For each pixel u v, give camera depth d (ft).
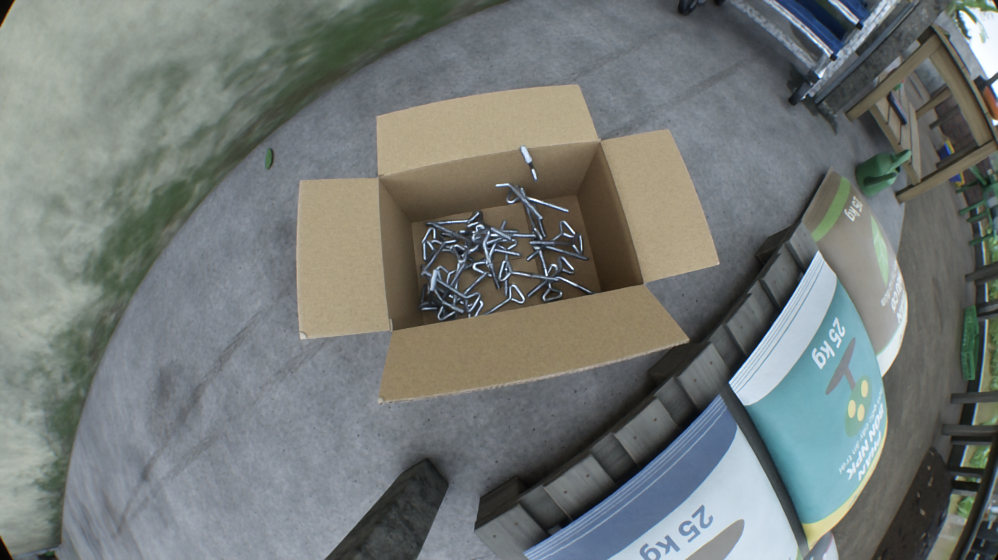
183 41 1.079
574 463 1.551
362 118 2.502
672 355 1.943
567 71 2.588
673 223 1.468
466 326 1.385
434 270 1.765
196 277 2.224
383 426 1.990
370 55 2.572
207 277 2.222
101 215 1.306
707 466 1.247
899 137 1.941
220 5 1.097
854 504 1.578
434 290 1.892
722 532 1.030
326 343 2.107
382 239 1.546
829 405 1.162
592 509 1.361
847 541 1.443
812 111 2.638
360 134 2.464
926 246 2.250
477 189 1.977
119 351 2.044
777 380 1.346
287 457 1.918
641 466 1.501
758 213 2.294
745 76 2.682
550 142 1.616
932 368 1.800
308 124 2.519
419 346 1.311
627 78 2.582
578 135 1.623
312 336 1.265
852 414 1.103
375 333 2.122
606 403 2.013
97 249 1.416
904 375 1.860
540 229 2.206
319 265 1.355
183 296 2.187
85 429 1.709
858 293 1.770
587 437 1.968
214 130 1.951
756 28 2.996
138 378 1.989
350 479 1.901
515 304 2.146
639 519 1.224
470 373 1.146
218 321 2.138
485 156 1.625
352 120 2.502
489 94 1.656
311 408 2.007
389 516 1.124
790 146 2.475
